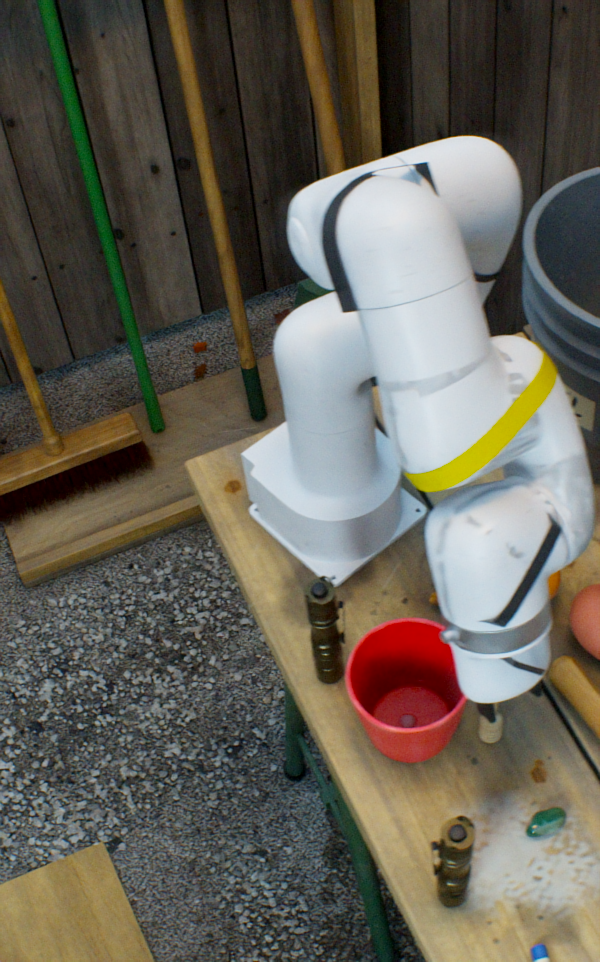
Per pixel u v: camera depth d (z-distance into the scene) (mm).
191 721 1994
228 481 1275
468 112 1925
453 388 771
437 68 1968
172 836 1871
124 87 2040
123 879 1830
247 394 2308
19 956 1753
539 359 810
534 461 839
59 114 2026
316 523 1149
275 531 1223
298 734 1666
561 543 832
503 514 813
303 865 1826
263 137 2239
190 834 1871
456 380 770
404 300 752
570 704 1085
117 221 2244
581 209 1194
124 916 1785
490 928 964
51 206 2159
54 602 2152
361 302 771
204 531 2231
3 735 1993
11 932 1778
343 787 1059
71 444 2213
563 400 815
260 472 1183
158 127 2129
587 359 1092
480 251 905
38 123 2022
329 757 1076
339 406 1050
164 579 2172
